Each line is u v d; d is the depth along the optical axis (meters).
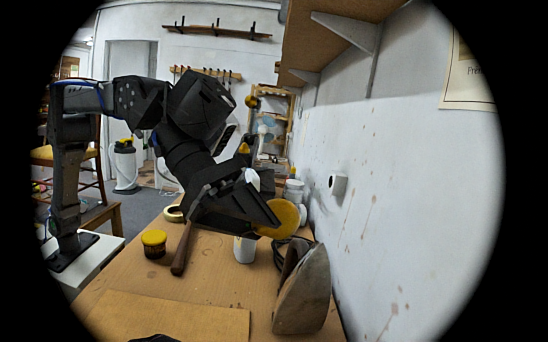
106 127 2.831
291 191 0.961
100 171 1.395
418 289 0.266
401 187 0.348
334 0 0.395
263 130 1.836
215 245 0.653
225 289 0.493
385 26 0.447
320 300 0.368
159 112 0.281
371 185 0.454
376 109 0.470
